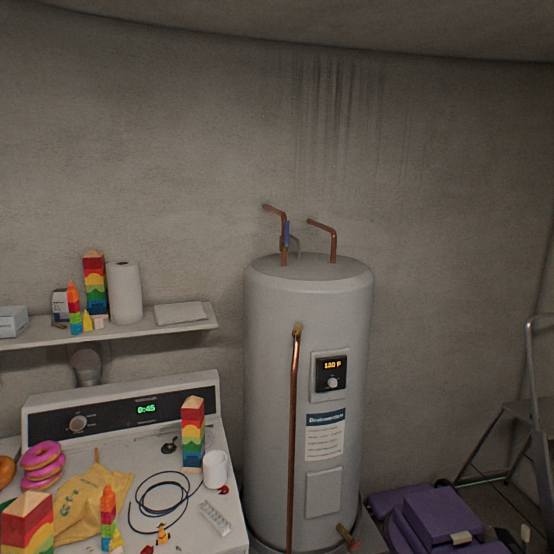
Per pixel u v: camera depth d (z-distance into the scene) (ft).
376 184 6.144
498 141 6.550
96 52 4.712
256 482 5.347
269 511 5.294
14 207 4.887
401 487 8.030
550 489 6.170
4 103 4.613
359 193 6.103
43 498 3.353
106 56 4.747
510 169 6.761
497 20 4.475
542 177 6.987
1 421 5.518
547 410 6.804
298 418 4.800
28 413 4.964
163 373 5.979
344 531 5.280
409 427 7.682
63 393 5.234
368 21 4.424
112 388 5.344
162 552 3.789
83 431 5.120
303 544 5.286
